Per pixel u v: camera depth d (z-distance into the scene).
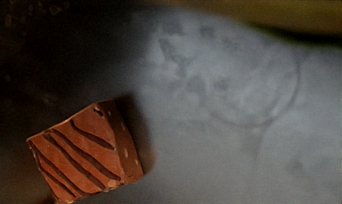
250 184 0.324
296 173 0.313
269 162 0.317
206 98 0.324
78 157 0.332
